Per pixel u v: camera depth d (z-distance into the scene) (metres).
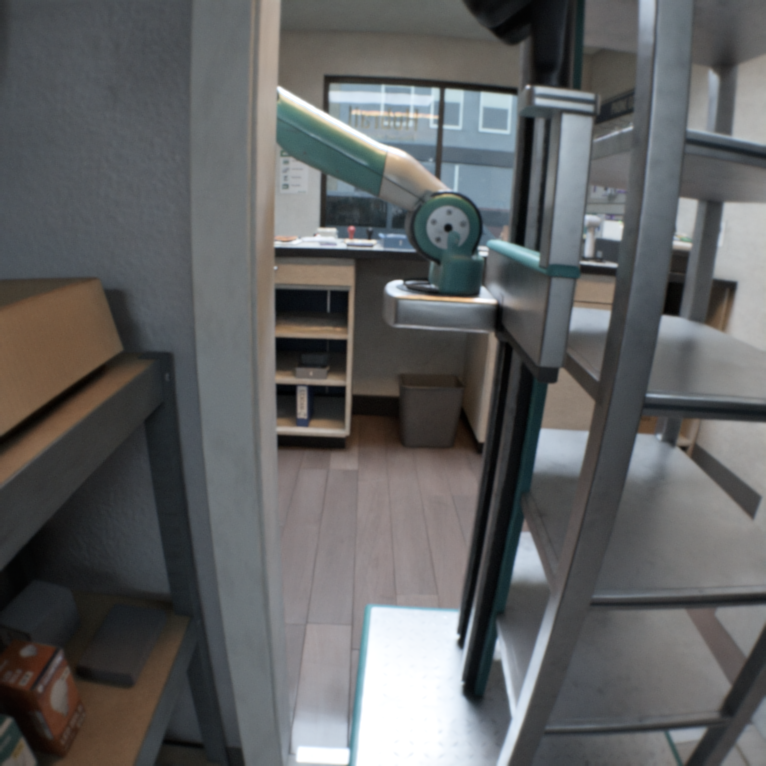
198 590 0.760
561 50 0.433
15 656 0.473
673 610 0.895
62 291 0.438
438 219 0.740
